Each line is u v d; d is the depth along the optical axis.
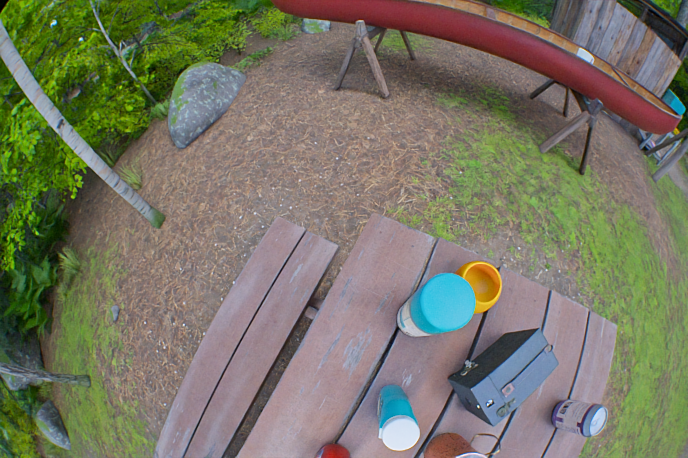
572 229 1.217
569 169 1.433
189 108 1.619
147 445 0.771
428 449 0.288
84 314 1.174
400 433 0.209
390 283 0.438
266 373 0.659
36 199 0.838
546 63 0.967
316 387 0.367
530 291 0.404
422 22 1.171
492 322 0.389
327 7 1.331
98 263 1.379
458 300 0.225
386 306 0.421
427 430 0.319
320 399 0.358
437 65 2.115
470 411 0.305
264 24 2.821
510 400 0.239
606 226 1.196
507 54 1.099
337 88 1.902
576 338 0.344
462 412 0.326
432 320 0.219
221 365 0.670
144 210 1.273
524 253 1.188
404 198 1.389
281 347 0.694
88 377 0.919
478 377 0.275
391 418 0.229
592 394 0.277
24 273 0.824
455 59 2.206
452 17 1.032
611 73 0.898
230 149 1.710
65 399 0.764
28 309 0.815
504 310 0.396
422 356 0.378
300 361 0.389
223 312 0.749
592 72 0.781
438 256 0.453
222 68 1.959
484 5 1.204
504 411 0.231
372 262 0.458
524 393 0.239
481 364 0.315
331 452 0.281
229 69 2.049
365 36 1.449
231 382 0.645
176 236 1.406
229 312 0.748
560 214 1.270
